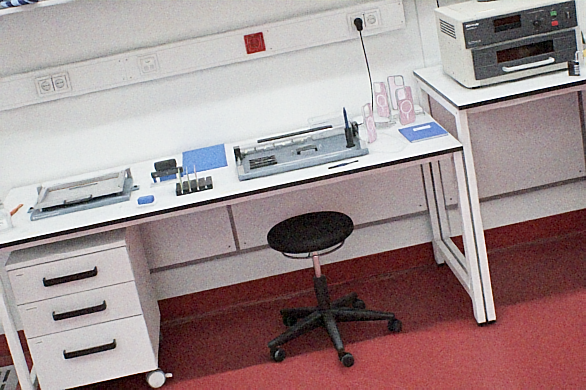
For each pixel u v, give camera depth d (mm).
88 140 4427
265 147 4125
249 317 4549
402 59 4474
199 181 3914
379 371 3848
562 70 3959
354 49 4440
